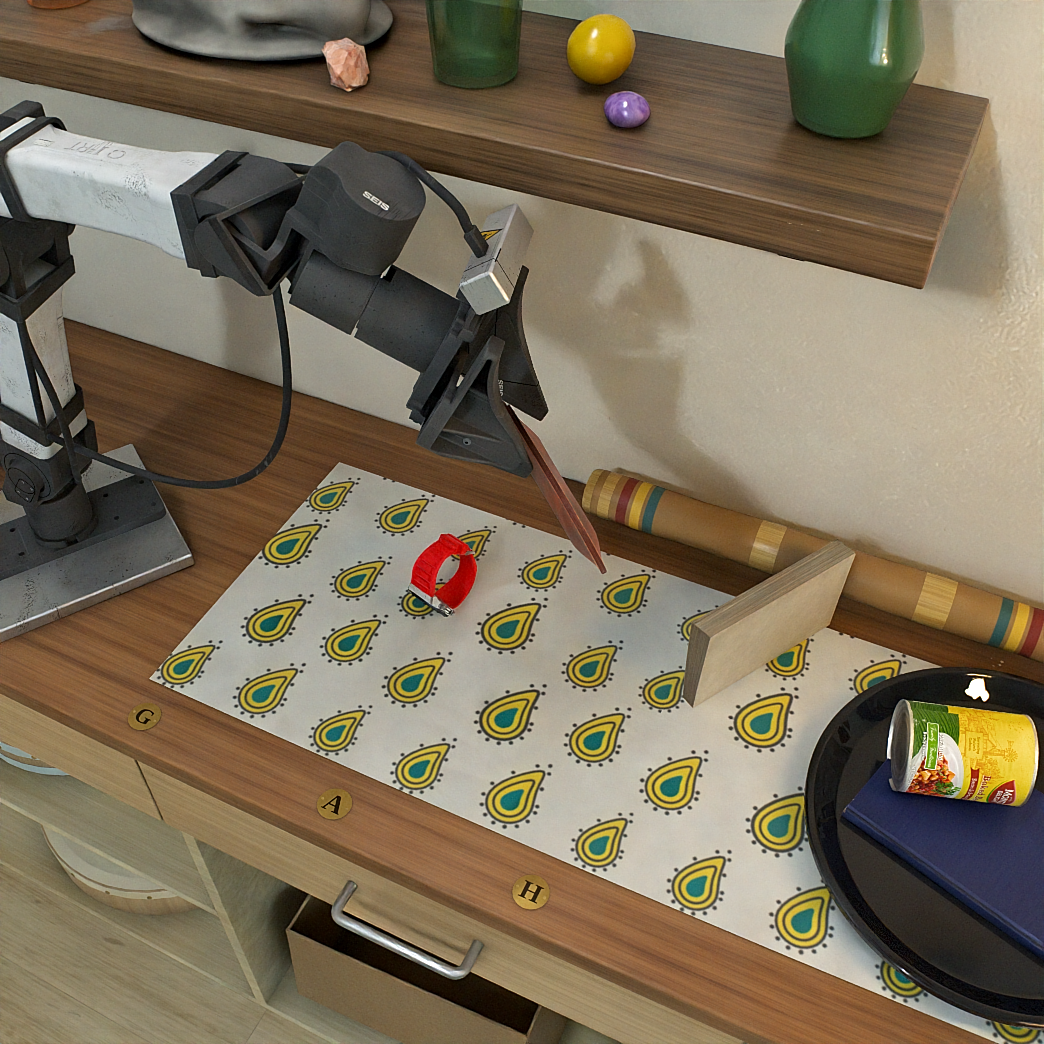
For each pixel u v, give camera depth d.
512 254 0.710
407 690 1.022
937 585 1.023
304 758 0.971
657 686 1.025
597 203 0.725
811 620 1.040
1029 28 0.741
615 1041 1.461
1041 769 0.946
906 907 0.858
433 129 0.744
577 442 1.194
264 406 1.317
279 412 1.309
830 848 0.887
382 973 1.327
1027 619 0.997
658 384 1.093
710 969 0.837
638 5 0.853
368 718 1.000
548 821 0.926
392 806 0.938
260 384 1.347
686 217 0.703
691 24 0.845
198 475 1.232
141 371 1.367
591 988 0.911
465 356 0.773
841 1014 0.811
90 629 1.074
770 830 0.919
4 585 1.093
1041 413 0.927
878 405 0.995
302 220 0.701
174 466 1.242
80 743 1.074
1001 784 0.868
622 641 1.063
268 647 1.057
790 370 1.013
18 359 0.935
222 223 0.699
